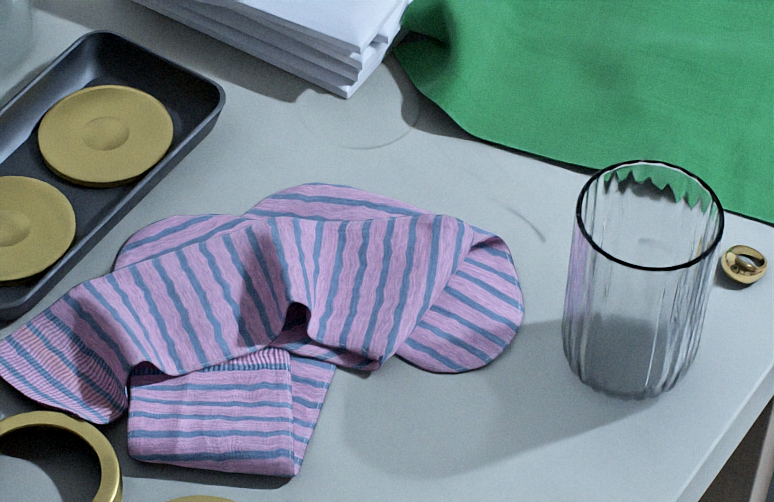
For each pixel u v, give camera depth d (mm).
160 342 1066
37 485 1021
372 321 1072
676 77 1185
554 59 1203
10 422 1023
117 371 1048
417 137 1167
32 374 1058
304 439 1034
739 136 1164
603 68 1195
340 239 1108
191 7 1212
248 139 1164
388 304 1077
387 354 1061
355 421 1048
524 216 1133
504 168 1154
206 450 1018
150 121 1160
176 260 1103
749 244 1124
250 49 1201
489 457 1037
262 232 1104
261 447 1018
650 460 1037
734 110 1174
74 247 1084
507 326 1083
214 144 1161
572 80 1193
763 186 1148
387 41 1175
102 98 1170
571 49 1206
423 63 1198
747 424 1086
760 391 1077
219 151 1158
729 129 1167
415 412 1052
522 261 1114
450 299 1091
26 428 1034
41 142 1147
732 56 1191
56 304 1087
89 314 1072
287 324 1077
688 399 1060
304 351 1068
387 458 1035
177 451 1019
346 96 1183
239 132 1167
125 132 1154
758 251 1115
